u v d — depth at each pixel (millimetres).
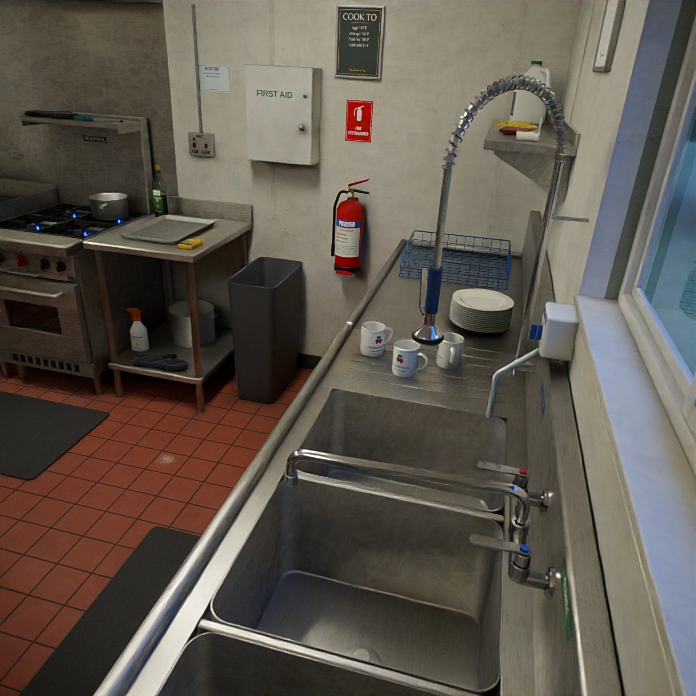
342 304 3481
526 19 2637
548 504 1067
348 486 1346
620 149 1268
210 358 3315
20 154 3609
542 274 2022
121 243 2881
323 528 1411
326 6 2824
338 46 2872
